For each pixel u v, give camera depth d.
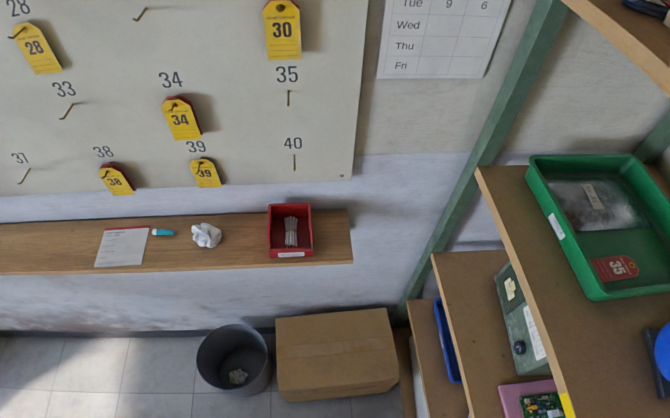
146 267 0.757
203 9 0.441
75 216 0.828
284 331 1.330
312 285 1.235
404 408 1.379
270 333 1.674
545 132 0.682
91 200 0.782
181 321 1.479
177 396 1.502
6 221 0.827
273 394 1.517
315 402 1.499
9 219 0.821
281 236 0.803
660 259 0.562
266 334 1.678
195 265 0.762
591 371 0.457
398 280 1.238
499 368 0.799
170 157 0.662
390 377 1.235
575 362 0.466
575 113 0.641
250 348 1.635
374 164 0.737
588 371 0.457
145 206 0.813
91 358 1.588
